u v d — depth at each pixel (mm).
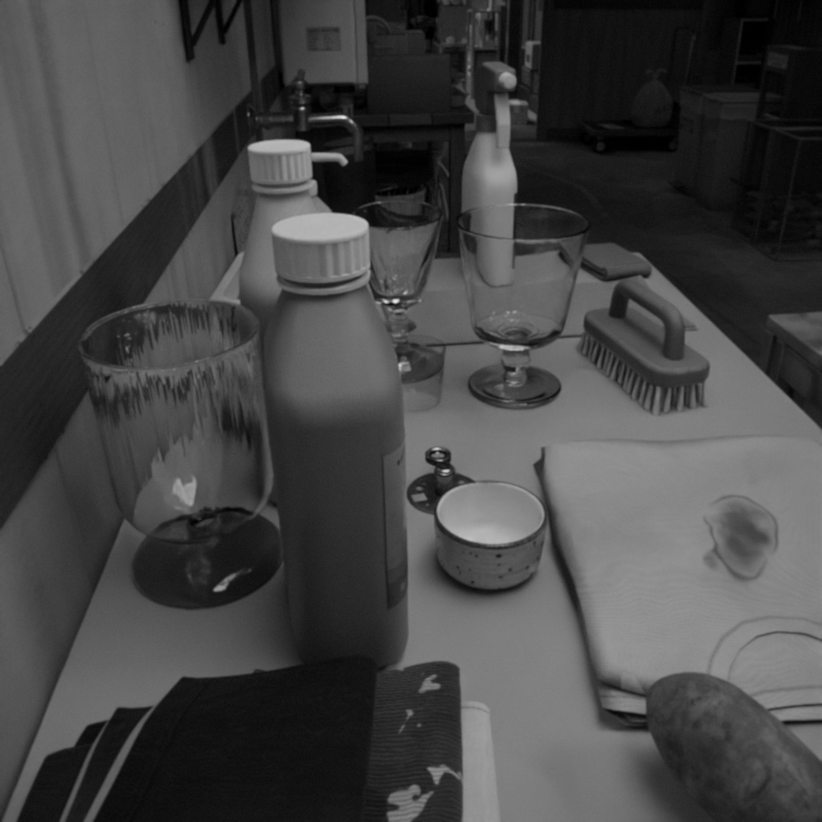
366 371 353
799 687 407
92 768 367
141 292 637
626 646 424
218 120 1029
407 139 2393
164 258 715
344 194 1945
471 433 653
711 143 4208
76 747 382
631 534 510
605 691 402
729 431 649
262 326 495
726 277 3353
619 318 756
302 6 1711
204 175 913
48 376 443
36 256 437
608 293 927
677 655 420
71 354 479
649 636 432
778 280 3315
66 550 462
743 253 3641
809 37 4032
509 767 375
